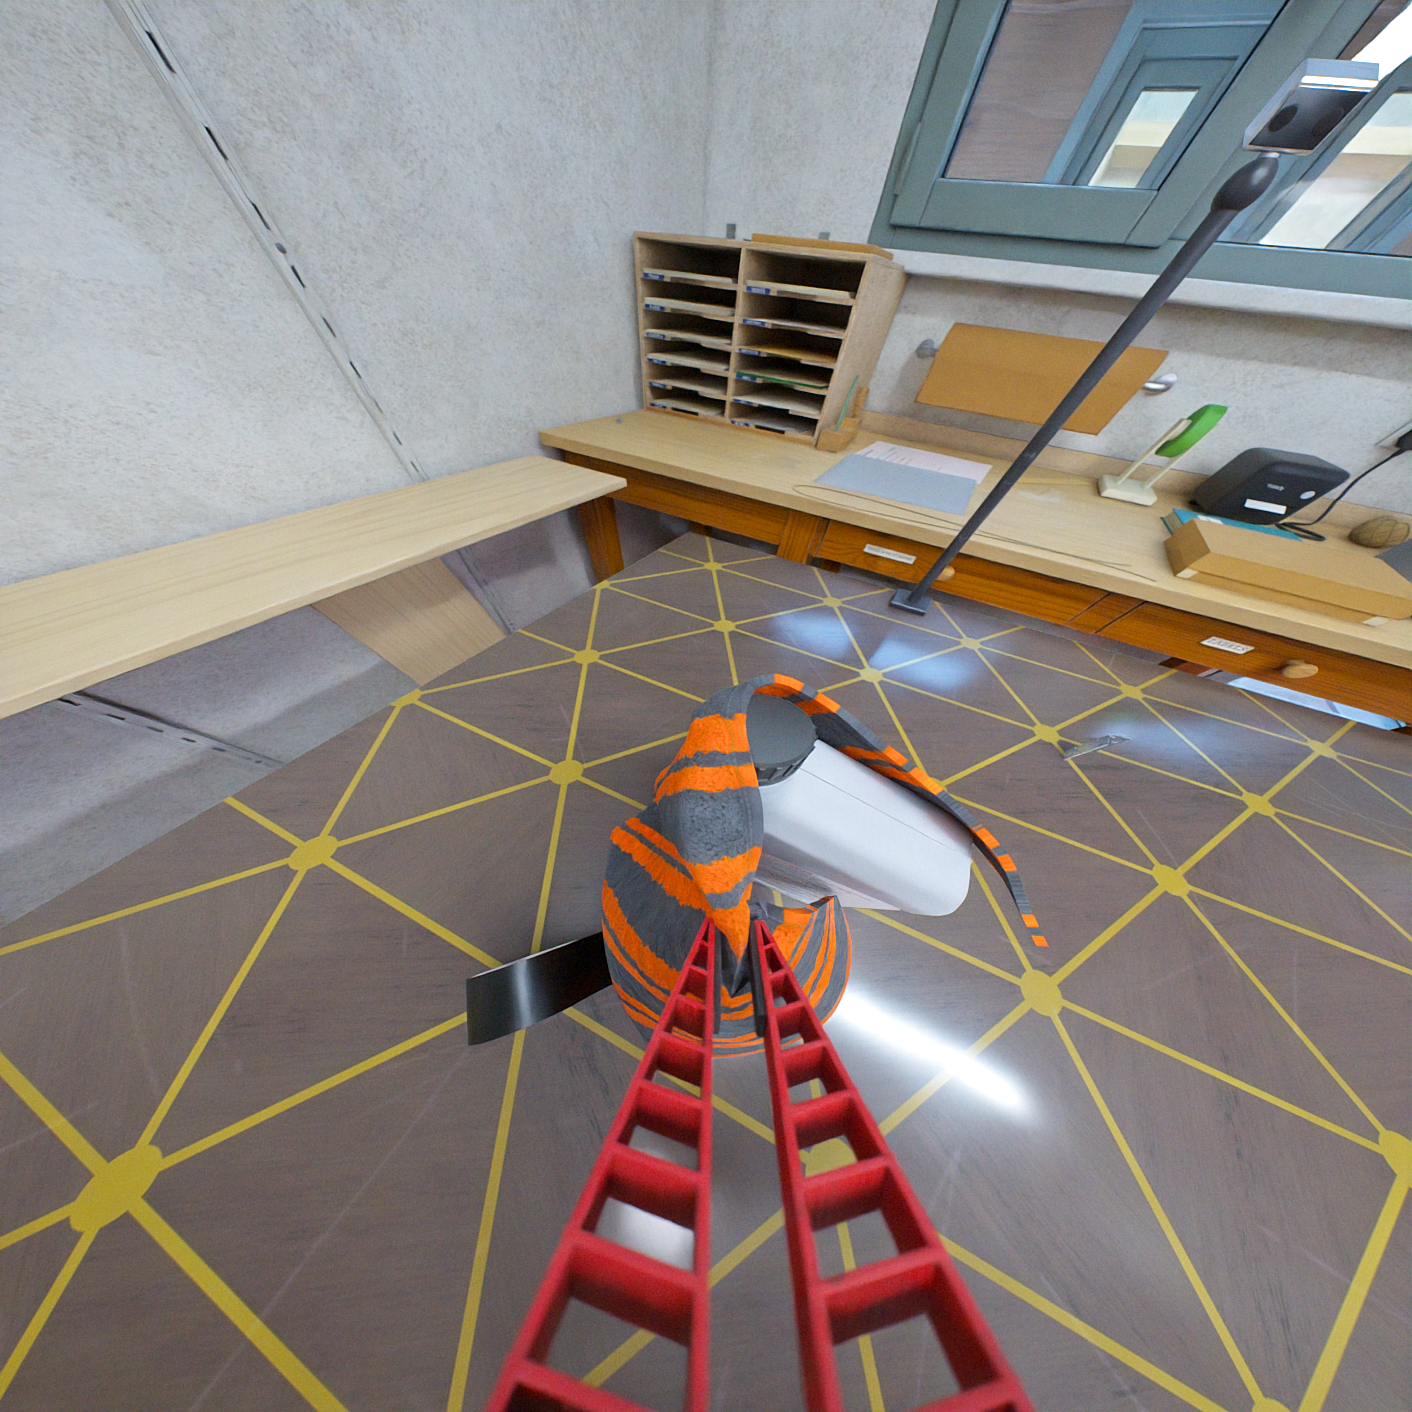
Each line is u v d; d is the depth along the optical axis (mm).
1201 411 719
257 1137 209
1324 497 818
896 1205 57
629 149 681
